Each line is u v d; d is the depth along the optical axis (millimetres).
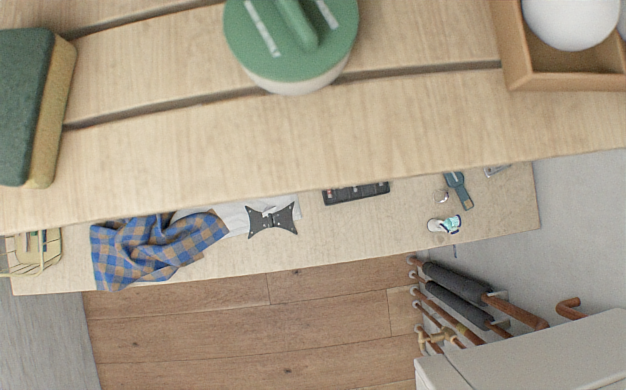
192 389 1454
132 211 212
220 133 213
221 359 1459
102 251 577
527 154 212
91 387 1380
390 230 579
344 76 221
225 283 1471
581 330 377
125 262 575
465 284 857
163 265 575
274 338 1462
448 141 212
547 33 184
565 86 201
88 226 582
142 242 569
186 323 1465
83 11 217
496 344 402
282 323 1464
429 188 581
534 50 211
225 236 579
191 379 1456
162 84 214
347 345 1459
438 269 1081
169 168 213
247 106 214
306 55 180
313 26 181
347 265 1472
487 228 579
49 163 205
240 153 213
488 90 213
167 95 214
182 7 223
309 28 166
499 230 578
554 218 557
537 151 212
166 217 553
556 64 211
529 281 656
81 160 213
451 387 327
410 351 1457
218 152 213
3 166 181
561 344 357
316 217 581
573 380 280
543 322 537
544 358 337
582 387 266
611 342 326
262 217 577
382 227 580
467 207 571
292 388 1453
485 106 213
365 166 212
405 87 214
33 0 218
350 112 213
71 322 1355
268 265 578
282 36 181
